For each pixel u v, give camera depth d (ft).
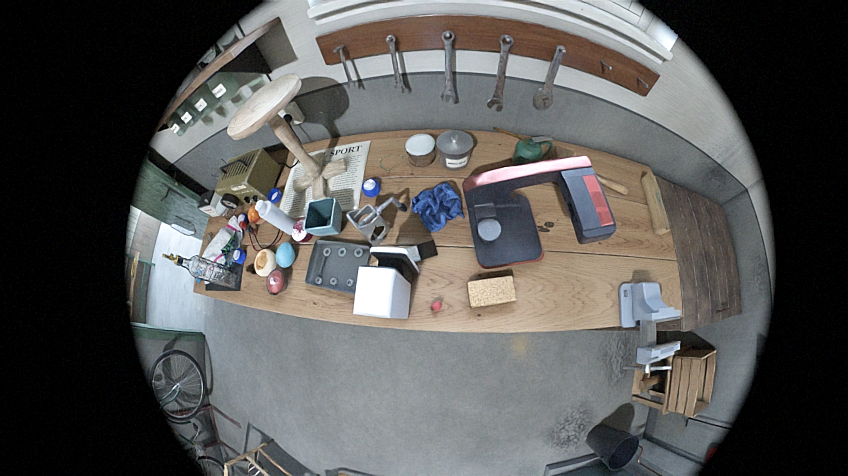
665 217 1.810
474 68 1.453
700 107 0.926
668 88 0.988
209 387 3.842
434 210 1.909
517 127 2.131
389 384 4.220
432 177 2.077
